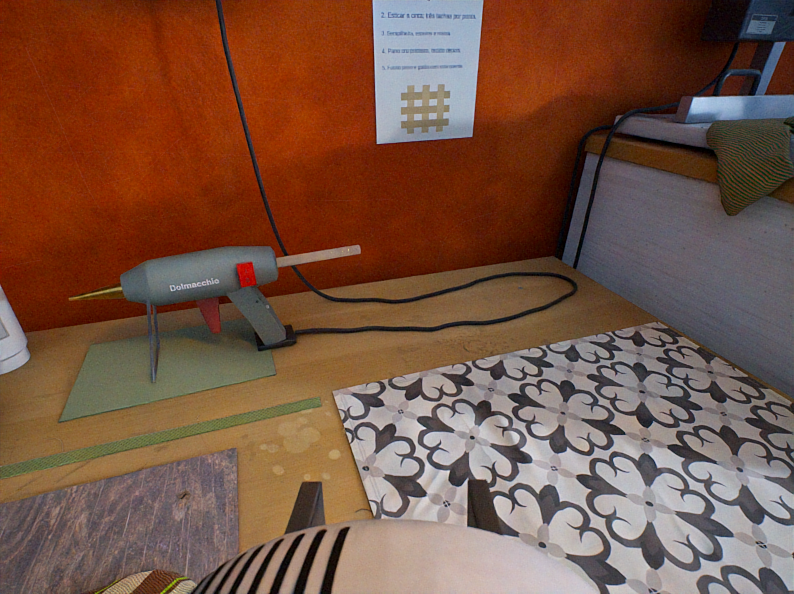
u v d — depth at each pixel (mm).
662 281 585
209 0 450
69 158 476
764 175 425
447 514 311
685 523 307
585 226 686
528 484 334
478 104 602
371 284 637
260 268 435
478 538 59
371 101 553
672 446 369
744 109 574
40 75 435
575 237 731
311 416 398
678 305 568
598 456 359
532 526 304
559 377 449
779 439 377
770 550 290
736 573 277
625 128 626
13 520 302
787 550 290
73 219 506
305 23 488
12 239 496
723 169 458
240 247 435
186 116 494
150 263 405
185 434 376
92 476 338
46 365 460
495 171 663
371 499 321
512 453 361
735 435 381
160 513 308
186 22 453
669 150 545
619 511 315
